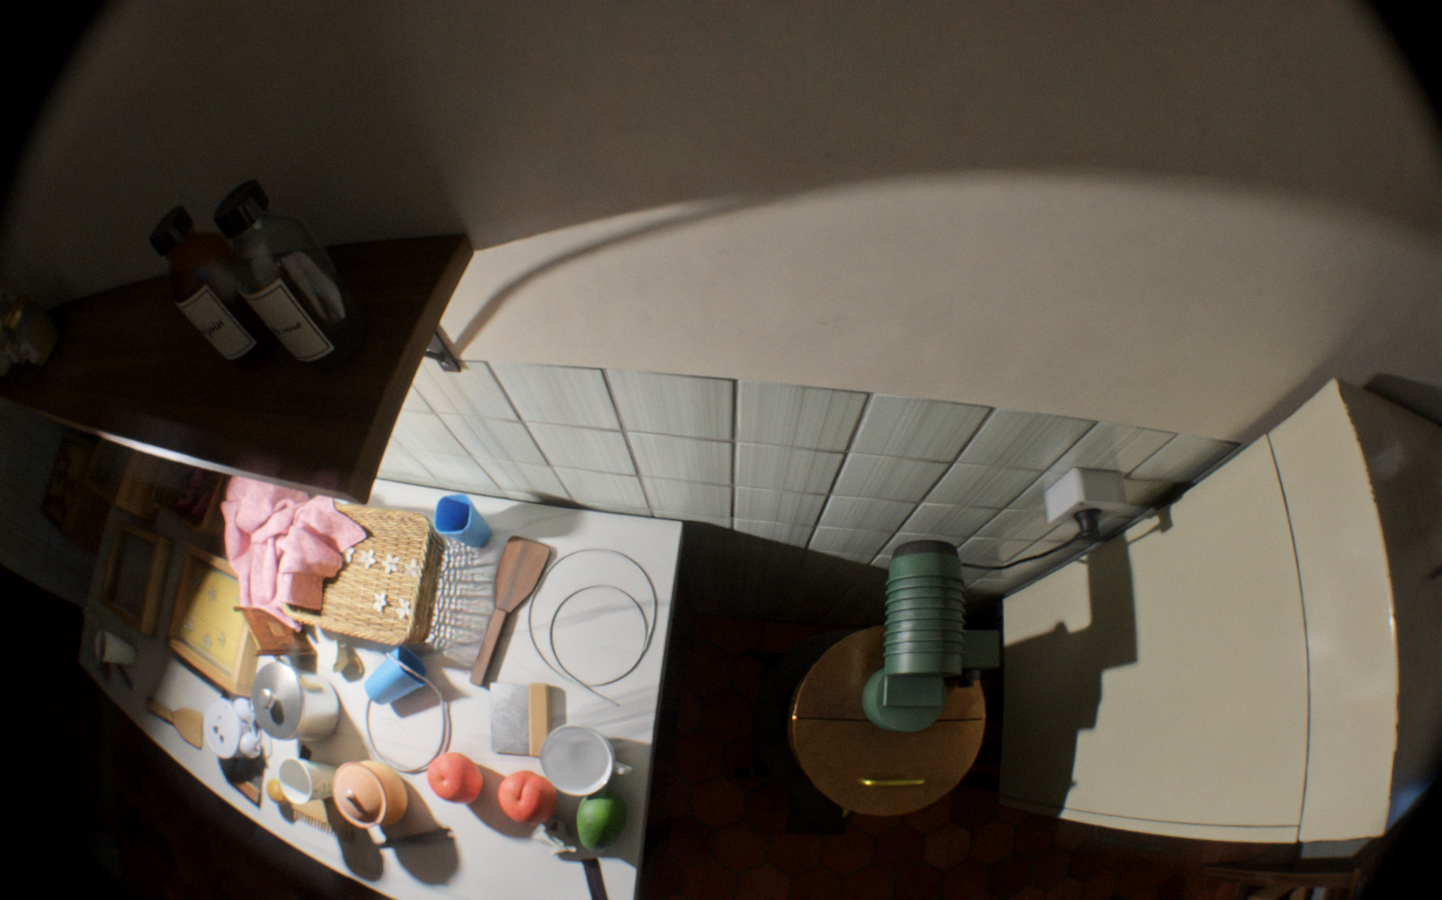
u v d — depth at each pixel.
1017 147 0.272
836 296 0.415
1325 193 0.201
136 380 0.322
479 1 0.213
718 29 0.235
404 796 0.624
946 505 0.752
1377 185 0.164
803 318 0.443
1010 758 0.947
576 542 0.863
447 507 0.806
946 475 0.669
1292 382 0.386
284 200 0.333
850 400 0.543
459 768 0.626
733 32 0.236
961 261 0.363
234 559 0.724
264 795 0.596
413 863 0.591
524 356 0.528
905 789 0.664
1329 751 0.238
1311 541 0.350
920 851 1.315
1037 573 1.032
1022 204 0.308
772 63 0.252
